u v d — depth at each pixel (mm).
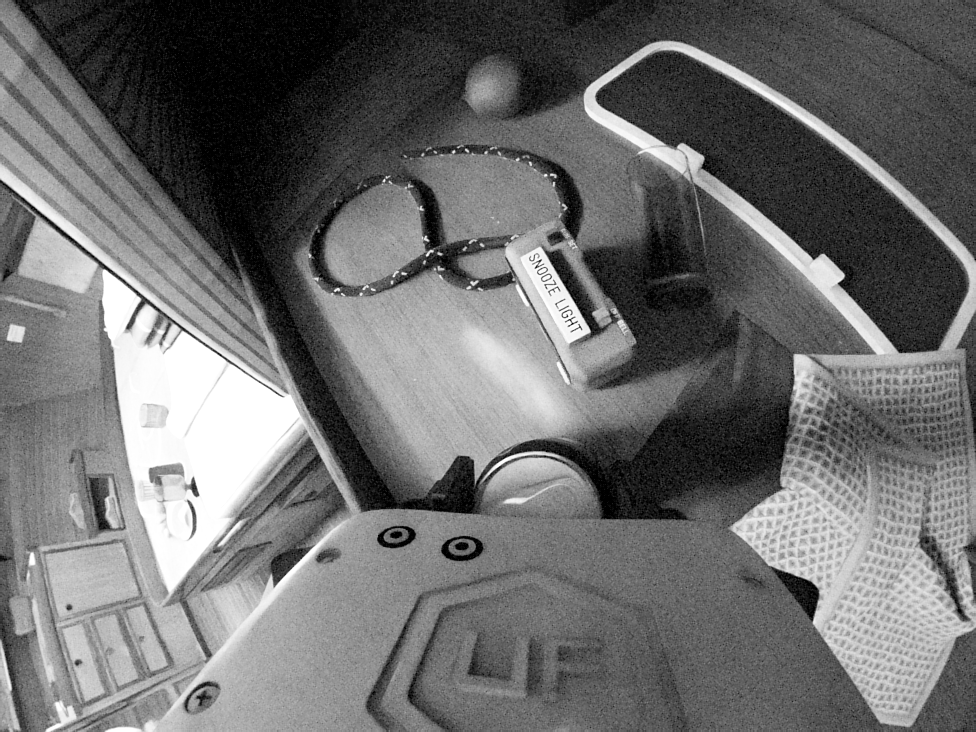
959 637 117
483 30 332
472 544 64
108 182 174
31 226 873
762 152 218
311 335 322
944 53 126
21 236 857
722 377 215
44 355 1276
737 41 236
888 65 172
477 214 288
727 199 220
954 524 135
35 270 978
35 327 1148
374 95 360
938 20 113
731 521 199
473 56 325
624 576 53
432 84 333
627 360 182
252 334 424
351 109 368
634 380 233
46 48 88
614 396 236
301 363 293
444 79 330
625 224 249
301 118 402
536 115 288
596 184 261
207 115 531
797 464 176
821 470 165
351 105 370
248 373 483
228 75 365
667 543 61
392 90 352
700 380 219
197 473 758
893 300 174
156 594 903
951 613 109
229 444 718
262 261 355
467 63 325
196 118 485
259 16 313
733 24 239
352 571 56
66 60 101
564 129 277
